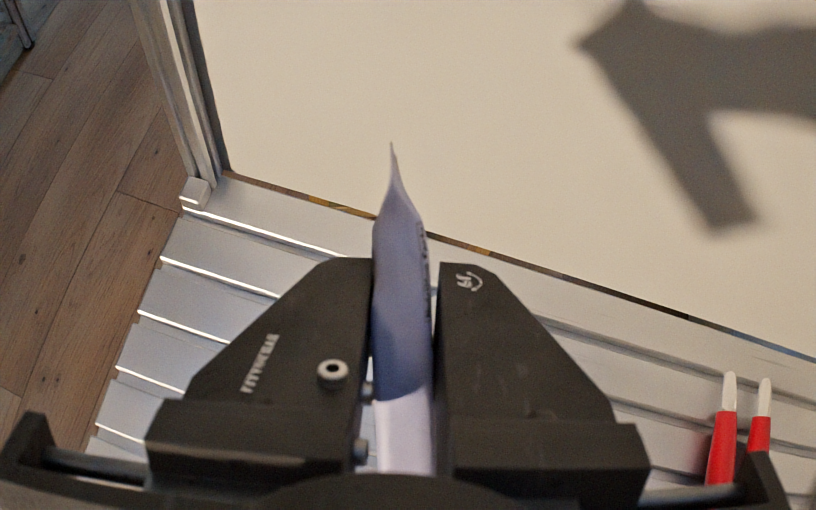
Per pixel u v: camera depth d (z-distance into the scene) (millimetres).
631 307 490
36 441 108
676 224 380
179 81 354
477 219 453
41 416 112
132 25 1597
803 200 310
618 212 389
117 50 1564
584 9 251
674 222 379
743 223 353
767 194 319
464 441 106
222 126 431
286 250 489
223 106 406
